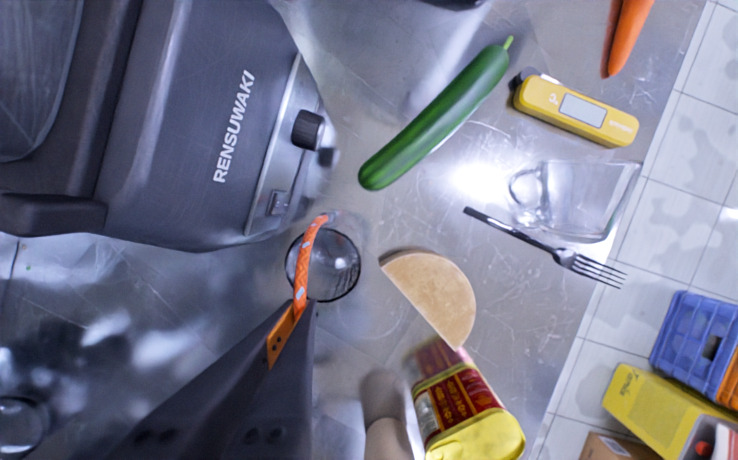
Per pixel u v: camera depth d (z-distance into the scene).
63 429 0.334
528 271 0.345
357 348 0.343
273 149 0.211
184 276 0.326
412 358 0.348
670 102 1.210
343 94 0.316
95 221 0.128
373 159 0.296
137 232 0.153
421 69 0.318
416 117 0.297
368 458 0.303
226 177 0.181
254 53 0.171
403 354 0.347
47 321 0.322
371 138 0.322
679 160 1.235
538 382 0.359
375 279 0.337
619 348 1.299
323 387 0.346
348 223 0.330
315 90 0.267
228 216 0.194
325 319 0.338
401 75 0.318
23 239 0.313
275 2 0.305
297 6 0.306
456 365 0.351
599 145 0.336
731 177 1.253
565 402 1.310
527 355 0.355
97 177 0.132
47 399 0.330
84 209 0.122
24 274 0.317
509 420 0.273
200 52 0.141
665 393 1.099
